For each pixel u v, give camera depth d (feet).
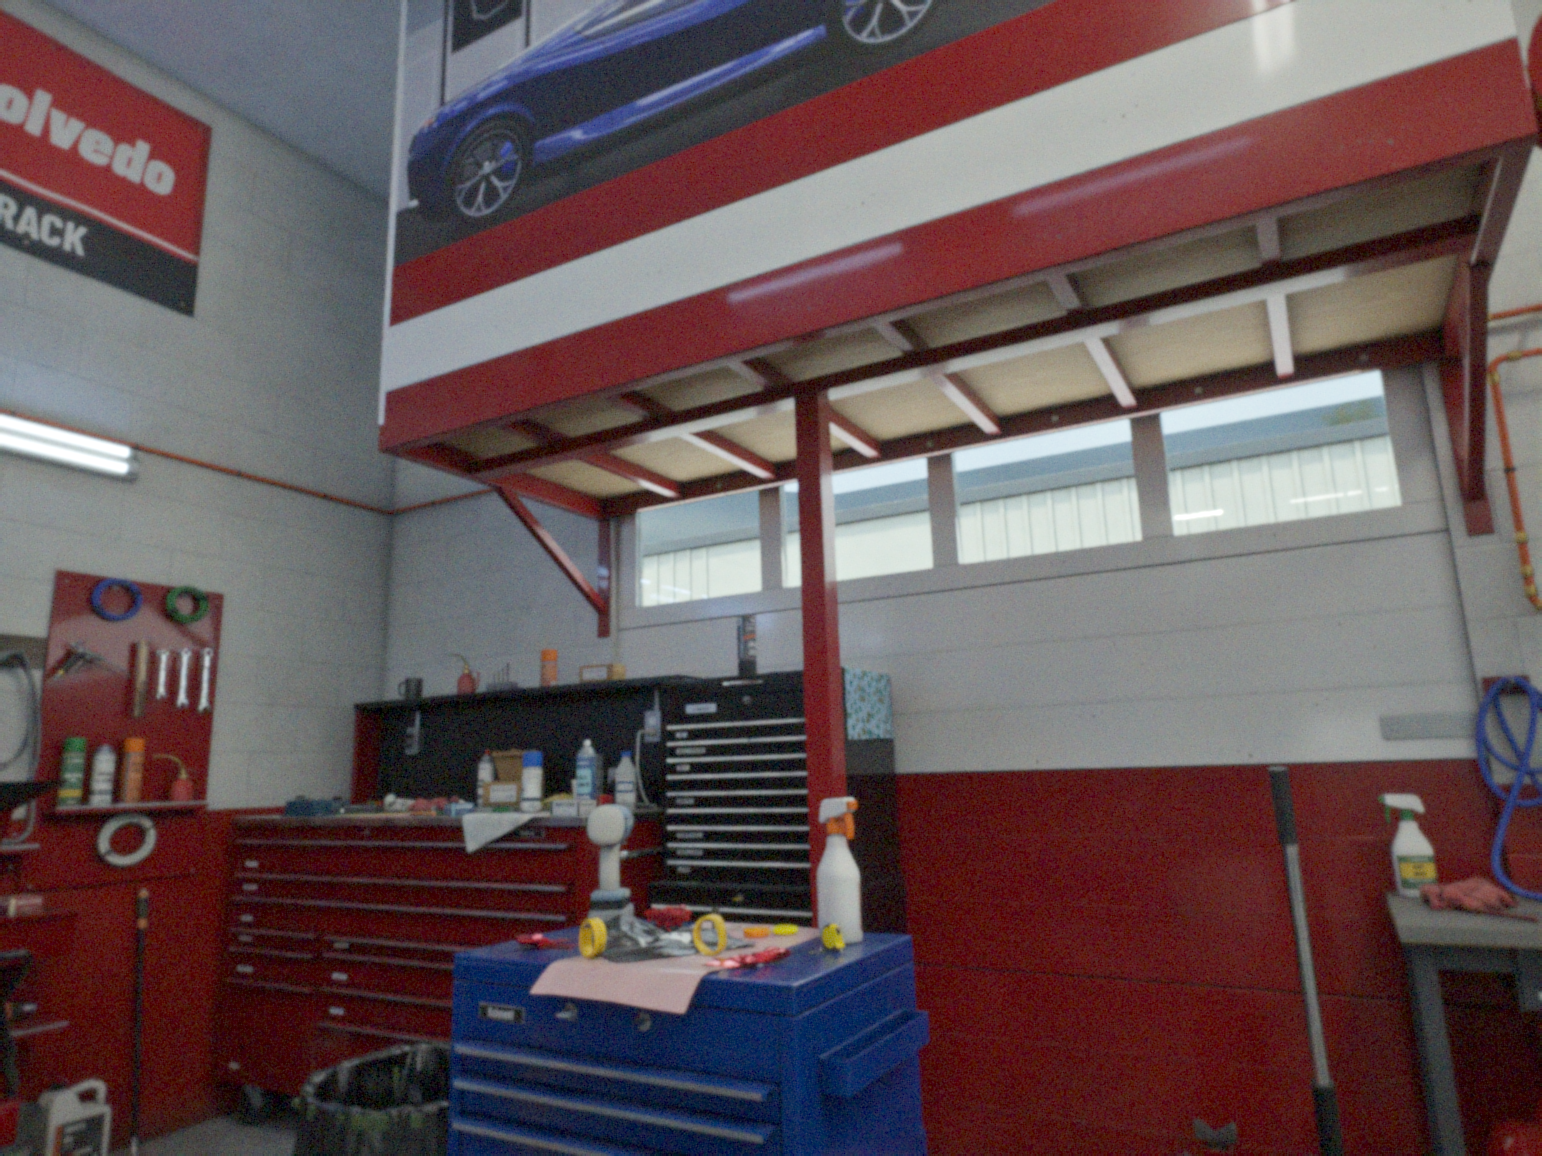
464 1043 5.528
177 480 12.985
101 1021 11.419
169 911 12.225
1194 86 6.717
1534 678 8.259
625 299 9.048
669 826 10.371
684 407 10.280
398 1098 7.607
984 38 7.602
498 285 9.959
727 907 9.616
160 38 12.935
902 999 5.723
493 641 14.389
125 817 11.748
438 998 10.540
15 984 7.303
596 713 12.754
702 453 11.765
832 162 8.131
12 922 9.963
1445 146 5.895
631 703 12.497
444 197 10.644
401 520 15.858
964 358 8.572
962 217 7.444
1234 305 7.717
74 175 12.272
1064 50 7.247
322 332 15.254
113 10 12.450
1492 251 6.995
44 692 11.278
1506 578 8.467
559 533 14.083
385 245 16.568
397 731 14.575
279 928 12.094
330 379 15.275
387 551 15.816
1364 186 6.151
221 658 13.205
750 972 4.982
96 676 11.777
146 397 12.766
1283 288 7.461
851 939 5.715
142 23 12.674
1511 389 8.670
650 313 8.866
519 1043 5.425
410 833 11.170
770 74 8.630
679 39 9.257
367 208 16.331
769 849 9.847
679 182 8.950
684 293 8.703
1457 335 8.382
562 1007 5.320
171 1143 11.565
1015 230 7.208
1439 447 8.870
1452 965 6.802
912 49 7.928
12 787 7.386
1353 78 6.216
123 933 11.739
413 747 14.126
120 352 12.550
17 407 11.451
